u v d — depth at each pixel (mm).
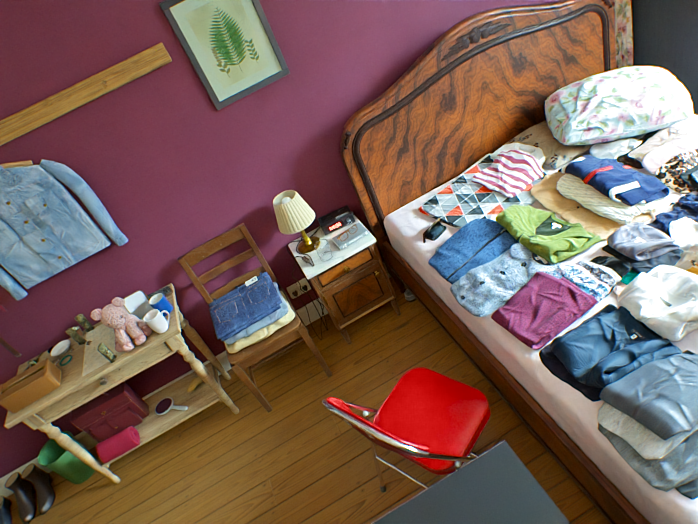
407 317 3039
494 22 2534
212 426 2928
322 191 2882
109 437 2847
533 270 2045
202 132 2480
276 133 2620
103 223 2437
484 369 2223
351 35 2520
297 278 3109
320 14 2419
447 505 1325
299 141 2687
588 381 1614
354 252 2675
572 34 2736
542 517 1227
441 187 2825
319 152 2760
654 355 1601
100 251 2578
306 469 2505
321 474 2456
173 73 2307
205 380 2716
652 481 1375
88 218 2415
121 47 2184
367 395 2712
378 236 2909
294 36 2423
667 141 2352
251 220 2806
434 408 1985
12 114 2155
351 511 2268
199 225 2707
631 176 2188
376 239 2921
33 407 2376
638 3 2915
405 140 2671
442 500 1339
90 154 2342
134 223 2573
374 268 2804
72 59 2139
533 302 1932
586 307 1839
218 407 3024
